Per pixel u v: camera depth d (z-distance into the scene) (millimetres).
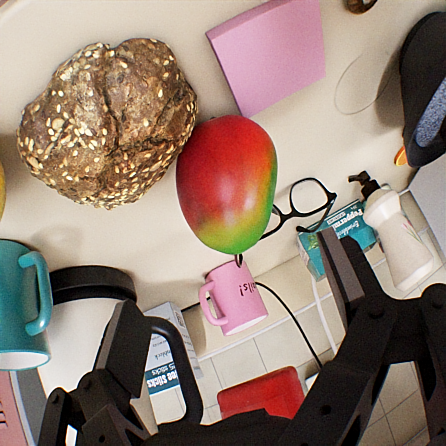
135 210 268
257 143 186
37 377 364
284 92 207
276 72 187
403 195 641
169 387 462
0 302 176
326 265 104
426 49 169
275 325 593
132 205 260
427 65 167
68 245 262
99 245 287
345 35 188
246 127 188
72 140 139
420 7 174
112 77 133
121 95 137
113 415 72
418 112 181
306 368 549
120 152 152
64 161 145
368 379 52
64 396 87
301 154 308
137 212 271
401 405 472
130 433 74
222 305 455
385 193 370
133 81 137
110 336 108
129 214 268
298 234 507
